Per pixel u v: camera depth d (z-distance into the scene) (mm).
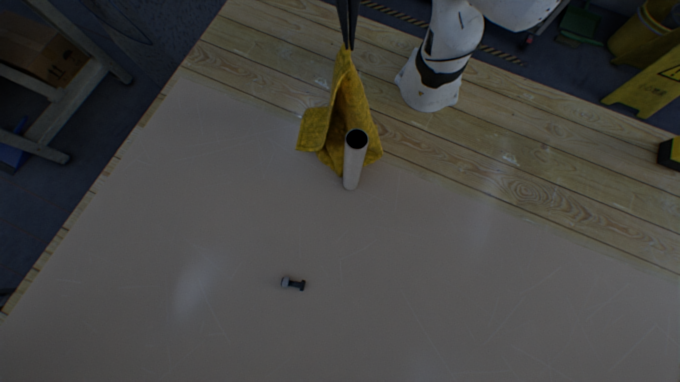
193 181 676
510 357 590
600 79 1791
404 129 729
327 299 612
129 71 1718
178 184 673
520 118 746
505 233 661
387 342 592
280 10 823
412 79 691
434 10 515
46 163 1548
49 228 1454
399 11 1897
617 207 686
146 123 715
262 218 656
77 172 1539
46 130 1386
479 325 606
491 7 429
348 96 508
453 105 752
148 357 573
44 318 588
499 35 1865
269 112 732
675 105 1753
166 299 604
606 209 684
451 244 651
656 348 602
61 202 1492
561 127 742
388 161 704
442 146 718
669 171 716
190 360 574
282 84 756
